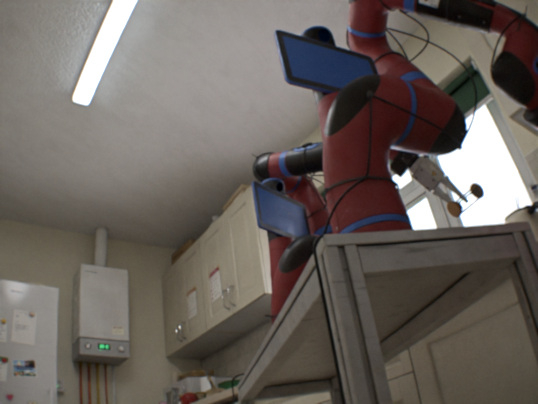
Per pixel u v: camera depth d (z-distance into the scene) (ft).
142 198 11.488
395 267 1.851
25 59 7.368
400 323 3.093
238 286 9.571
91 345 10.214
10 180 10.102
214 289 10.358
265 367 3.119
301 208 5.252
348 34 3.931
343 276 1.788
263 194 4.809
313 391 4.509
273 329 2.811
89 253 12.374
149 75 8.204
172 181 11.056
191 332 10.951
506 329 3.784
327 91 3.067
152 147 9.908
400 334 3.173
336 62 3.299
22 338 8.360
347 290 1.762
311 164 4.830
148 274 13.056
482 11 3.167
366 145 2.614
